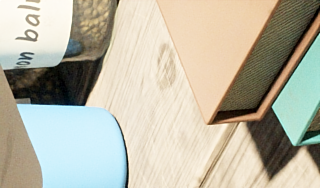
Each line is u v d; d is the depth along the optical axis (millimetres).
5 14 365
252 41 196
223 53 209
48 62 396
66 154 374
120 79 394
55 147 373
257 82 217
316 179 252
